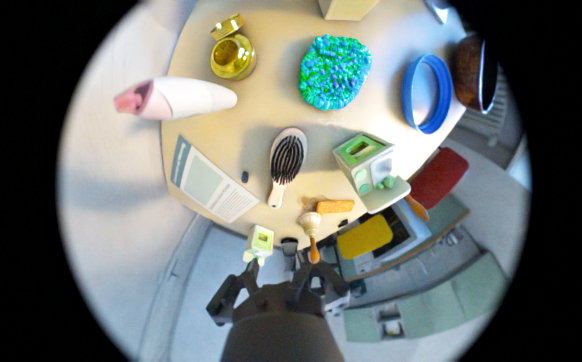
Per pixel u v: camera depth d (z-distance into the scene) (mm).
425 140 176
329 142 204
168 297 369
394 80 112
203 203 309
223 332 647
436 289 418
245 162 229
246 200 297
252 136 194
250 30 74
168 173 232
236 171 242
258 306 57
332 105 145
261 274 1686
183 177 240
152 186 214
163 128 151
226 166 232
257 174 249
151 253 235
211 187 266
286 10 54
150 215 226
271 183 266
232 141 197
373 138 153
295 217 354
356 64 100
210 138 188
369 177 144
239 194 283
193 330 449
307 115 173
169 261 415
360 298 1349
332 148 212
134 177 131
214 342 470
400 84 114
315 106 152
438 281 506
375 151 135
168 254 400
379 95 138
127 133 76
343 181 265
